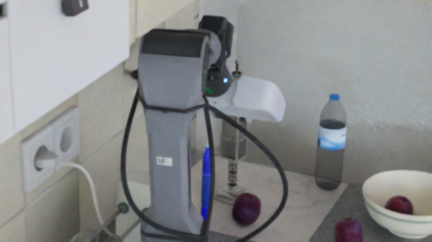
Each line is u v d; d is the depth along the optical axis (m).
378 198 1.896
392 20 2.123
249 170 2.044
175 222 1.449
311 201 1.937
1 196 1.505
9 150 1.502
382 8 2.122
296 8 2.195
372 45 2.159
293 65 2.244
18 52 0.578
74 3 0.609
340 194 1.965
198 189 1.968
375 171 2.257
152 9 1.079
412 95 2.163
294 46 2.228
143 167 1.933
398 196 1.834
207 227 1.454
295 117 2.287
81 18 0.635
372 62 2.172
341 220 1.773
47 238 1.652
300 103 2.270
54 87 0.620
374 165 2.253
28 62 0.589
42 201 1.616
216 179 2.006
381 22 2.133
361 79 2.195
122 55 0.694
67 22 0.621
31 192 1.580
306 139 2.295
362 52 2.173
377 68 2.172
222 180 2.003
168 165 1.395
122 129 1.826
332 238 1.822
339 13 2.162
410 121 2.185
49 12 0.600
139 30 1.060
